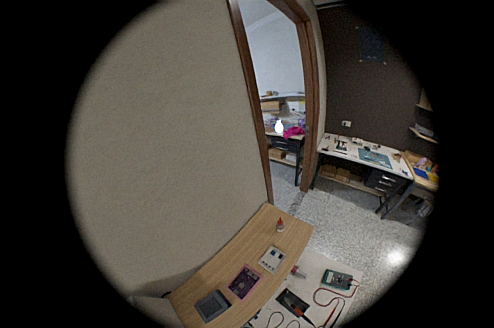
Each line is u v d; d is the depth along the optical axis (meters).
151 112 0.114
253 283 0.198
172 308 0.112
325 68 0.932
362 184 1.160
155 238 0.149
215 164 0.230
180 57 0.111
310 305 0.208
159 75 0.102
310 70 0.671
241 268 0.240
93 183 0.062
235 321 0.110
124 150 0.097
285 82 1.416
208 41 0.126
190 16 0.078
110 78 0.051
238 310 0.138
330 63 0.858
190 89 0.146
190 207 0.205
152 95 0.106
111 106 0.067
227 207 0.295
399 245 0.415
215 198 0.254
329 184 1.544
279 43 1.049
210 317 0.107
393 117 0.641
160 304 0.098
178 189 0.178
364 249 0.646
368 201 1.062
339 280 0.239
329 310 0.157
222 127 0.218
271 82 1.559
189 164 0.185
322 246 0.882
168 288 0.168
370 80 0.652
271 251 0.267
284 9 0.297
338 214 1.114
